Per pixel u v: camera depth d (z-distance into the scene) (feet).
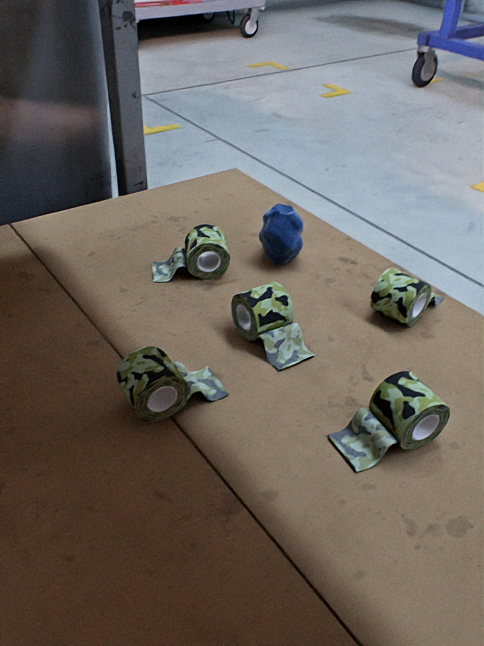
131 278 2.655
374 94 7.450
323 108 6.978
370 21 10.848
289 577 1.565
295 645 1.432
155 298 2.539
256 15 9.443
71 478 1.794
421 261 4.333
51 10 2.967
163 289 2.594
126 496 1.749
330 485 1.799
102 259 2.773
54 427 1.951
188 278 2.668
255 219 3.126
